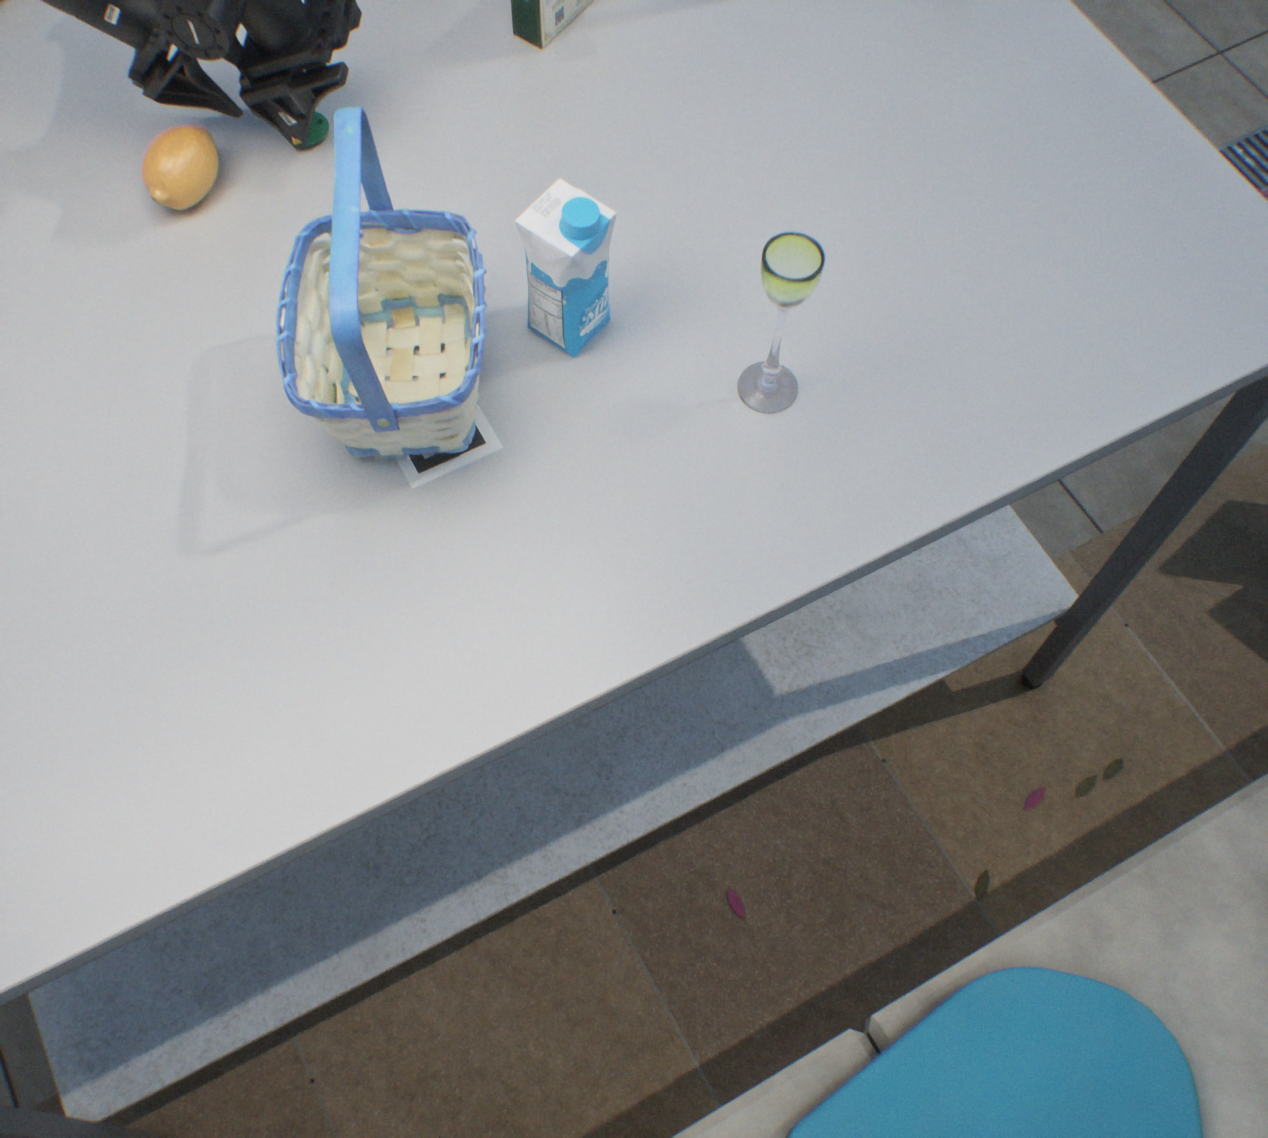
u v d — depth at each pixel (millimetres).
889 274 1140
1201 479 1368
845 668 1693
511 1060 1688
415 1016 1712
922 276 1140
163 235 1156
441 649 977
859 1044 1244
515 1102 1665
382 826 1595
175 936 1533
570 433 1064
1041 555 1770
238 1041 1481
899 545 1019
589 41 1269
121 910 888
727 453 1056
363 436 998
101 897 892
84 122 1216
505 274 1138
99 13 1047
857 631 1717
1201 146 1211
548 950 1751
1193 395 1084
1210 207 1177
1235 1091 1227
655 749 1641
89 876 898
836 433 1065
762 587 1002
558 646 978
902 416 1073
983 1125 1181
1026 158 1203
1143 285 1137
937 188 1186
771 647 1706
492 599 996
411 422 965
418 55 1259
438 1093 1669
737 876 1798
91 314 1116
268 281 1133
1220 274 1143
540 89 1239
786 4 1294
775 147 1207
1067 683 1930
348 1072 1680
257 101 1118
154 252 1147
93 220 1163
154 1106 1660
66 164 1193
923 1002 1262
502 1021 1710
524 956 1747
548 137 1211
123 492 1036
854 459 1054
